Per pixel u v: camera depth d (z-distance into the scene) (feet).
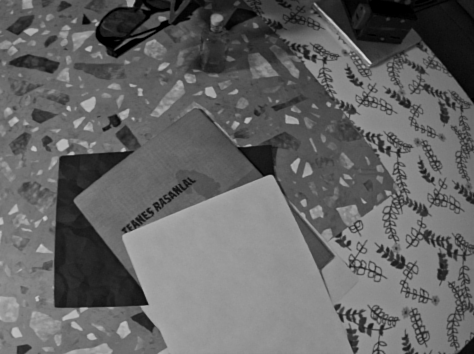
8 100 1.648
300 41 1.700
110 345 1.443
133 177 1.548
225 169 1.551
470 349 4.211
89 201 1.531
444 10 5.325
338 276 1.485
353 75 1.665
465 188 1.557
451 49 5.105
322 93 1.640
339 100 1.636
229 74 1.658
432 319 1.447
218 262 1.481
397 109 1.631
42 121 1.622
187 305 1.452
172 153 1.566
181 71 1.662
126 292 1.477
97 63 1.677
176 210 1.521
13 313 1.466
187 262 1.482
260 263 1.479
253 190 1.534
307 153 1.583
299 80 1.653
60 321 1.460
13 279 1.491
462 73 5.012
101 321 1.460
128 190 1.538
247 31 1.708
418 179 1.564
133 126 1.610
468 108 1.642
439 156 1.587
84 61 1.681
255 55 1.679
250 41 1.695
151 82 1.652
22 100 1.646
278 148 1.587
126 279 1.485
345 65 1.675
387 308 1.460
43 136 1.608
